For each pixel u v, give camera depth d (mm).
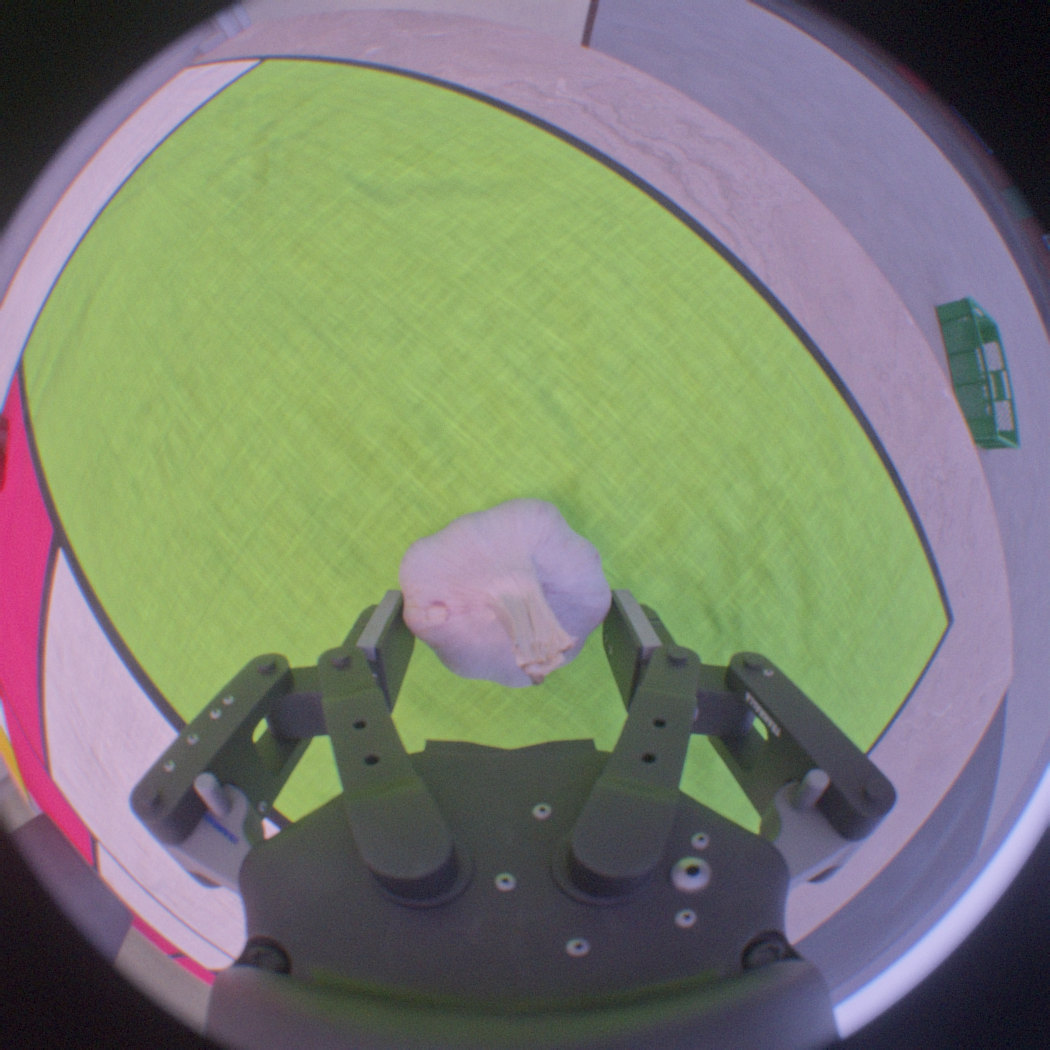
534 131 134
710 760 161
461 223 138
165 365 135
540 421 146
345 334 140
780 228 143
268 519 144
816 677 160
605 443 147
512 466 147
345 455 144
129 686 147
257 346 138
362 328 140
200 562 144
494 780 61
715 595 154
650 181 139
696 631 155
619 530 150
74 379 130
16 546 133
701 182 139
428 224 137
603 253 141
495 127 133
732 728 88
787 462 151
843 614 158
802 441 150
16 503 131
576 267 141
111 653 145
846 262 145
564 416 146
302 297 137
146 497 140
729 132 136
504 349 143
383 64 122
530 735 155
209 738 58
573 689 154
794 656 158
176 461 140
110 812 154
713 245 142
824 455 151
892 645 162
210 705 67
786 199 141
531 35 123
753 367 147
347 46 115
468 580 104
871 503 154
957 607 166
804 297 146
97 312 127
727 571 153
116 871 163
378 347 141
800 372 148
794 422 150
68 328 124
